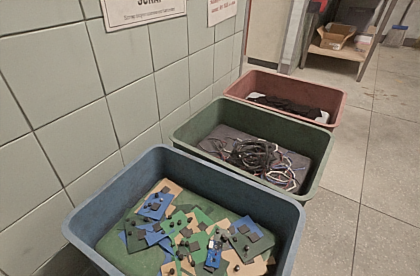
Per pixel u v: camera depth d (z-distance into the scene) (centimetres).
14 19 33.1
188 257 45.9
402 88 191.6
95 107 49.3
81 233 47.0
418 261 82.1
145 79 59.0
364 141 135.4
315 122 69.8
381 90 188.4
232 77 104.2
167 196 58.0
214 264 44.2
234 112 82.0
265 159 64.3
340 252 84.1
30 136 40.1
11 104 36.2
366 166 119.0
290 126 72.0
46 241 50.1
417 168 118.3
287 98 100.4
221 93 100.1
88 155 51.9
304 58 215.1
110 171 59.5
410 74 215.0
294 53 197.3
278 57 211.9
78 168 50.8
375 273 78.7
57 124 43.5
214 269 44.0
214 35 79.9
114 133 56.4
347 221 94.0
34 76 37.5
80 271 62.5
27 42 35.2
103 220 51.8
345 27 219.1
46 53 37.9
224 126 83.6
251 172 66.0
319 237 88.5
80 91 45.2
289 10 183.0
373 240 87.8
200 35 72.7
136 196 59.9
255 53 222.1
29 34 35.1
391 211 98.0
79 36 41.5
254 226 51.7
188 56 71.4
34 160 42.1
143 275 44.3
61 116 43.7
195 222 52.6
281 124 73.5
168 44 61.8
